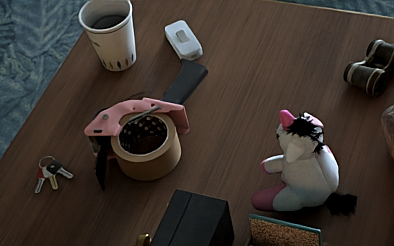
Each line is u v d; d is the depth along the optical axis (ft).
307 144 3.474
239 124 4.158
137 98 4.383
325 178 3.620
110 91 4.447
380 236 3.610
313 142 3.483
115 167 4.089
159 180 3.994
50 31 9.384
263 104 4.225
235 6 4.760
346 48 4.405
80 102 4.425
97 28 4.532
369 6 8.892
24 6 9.755
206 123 4.195
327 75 4.295
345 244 3.609
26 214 3.974
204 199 3.509
